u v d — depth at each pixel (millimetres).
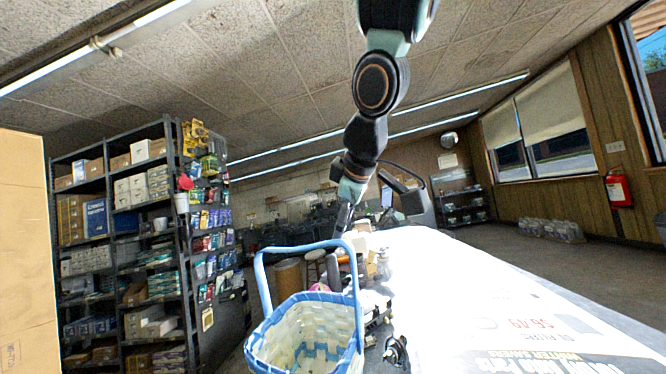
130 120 1986
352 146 190
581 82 2463
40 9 992
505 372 253
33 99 1496
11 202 895
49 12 1011
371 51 137
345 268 818
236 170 4540
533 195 3452
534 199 3446
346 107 2728
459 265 591
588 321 305
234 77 1730
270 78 1840
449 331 345
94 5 1024
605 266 2004
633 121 2076
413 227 1331
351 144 189
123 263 1882
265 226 6230
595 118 2393
